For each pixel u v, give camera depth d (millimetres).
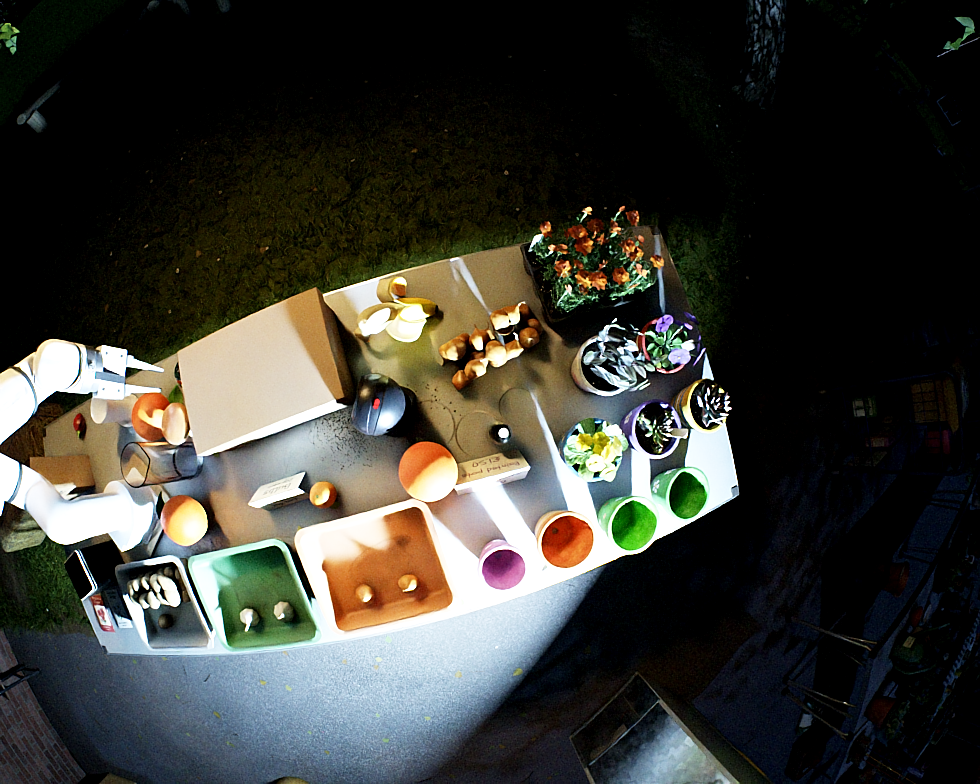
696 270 1584
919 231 2318
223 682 1115
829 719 1538
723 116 1784
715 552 1473
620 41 1744
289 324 544
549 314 664
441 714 1250
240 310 1295
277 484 607
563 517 683
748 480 1527
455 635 1298
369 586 611
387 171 1428
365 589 600
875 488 1703
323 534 625
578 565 600
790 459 1579
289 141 1380
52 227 1101
